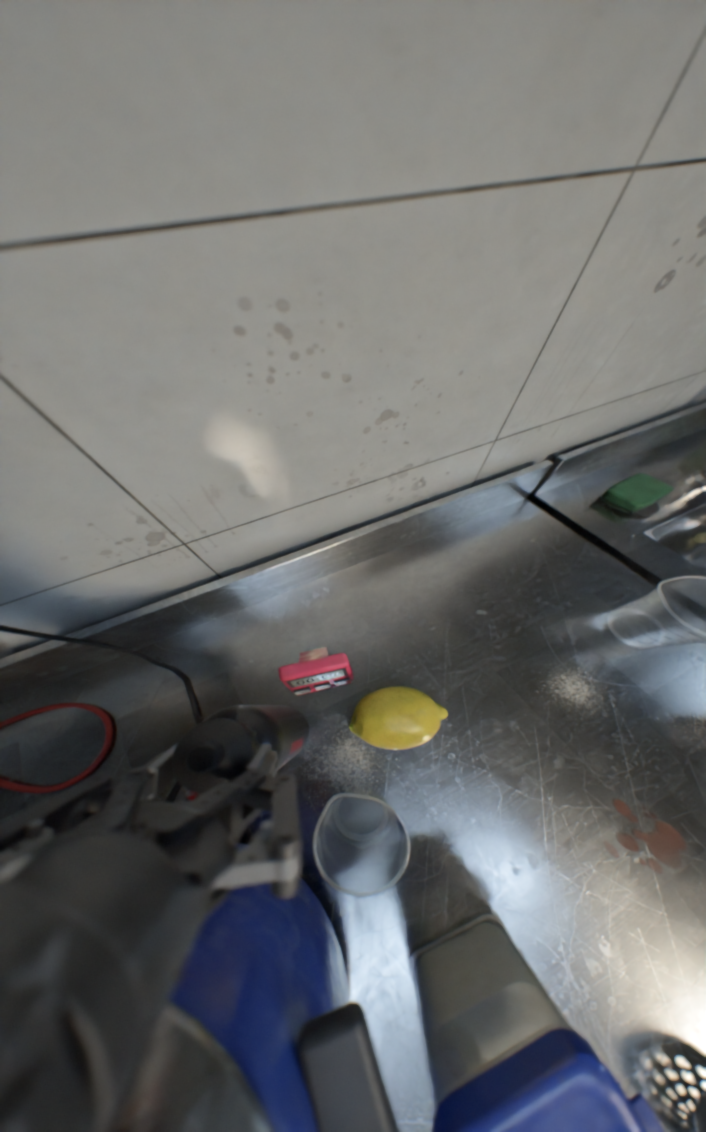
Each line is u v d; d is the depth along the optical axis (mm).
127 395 201
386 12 125
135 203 139
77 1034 75
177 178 138
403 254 198
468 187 183
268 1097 145
